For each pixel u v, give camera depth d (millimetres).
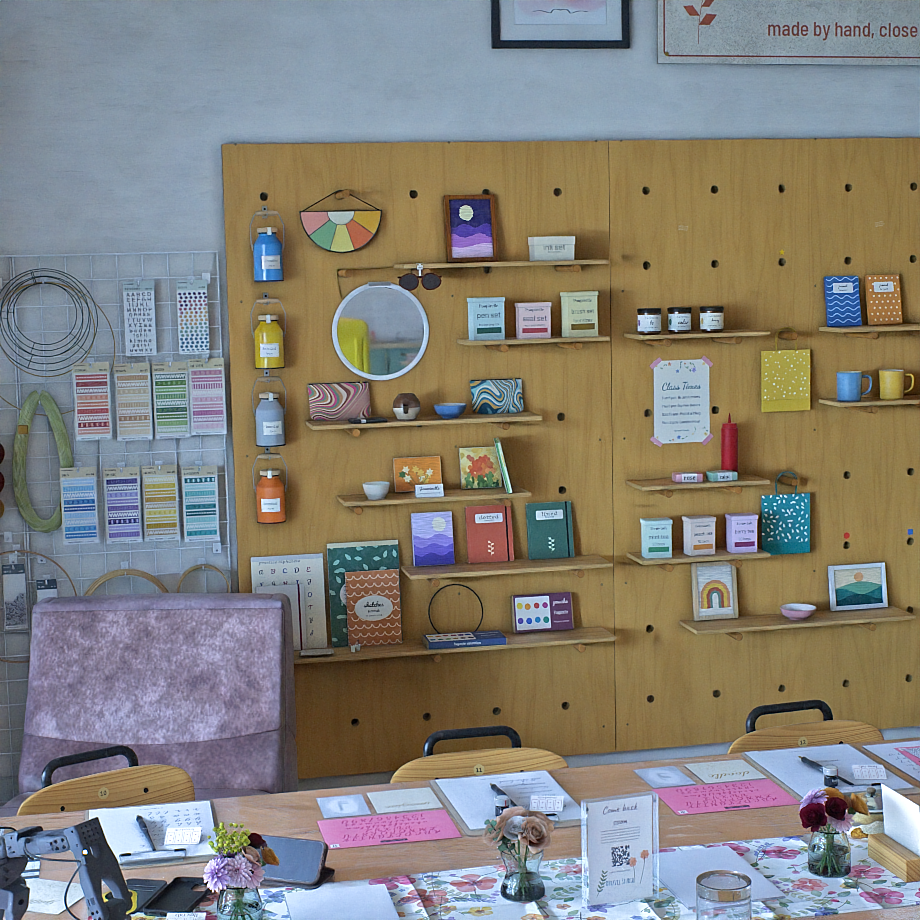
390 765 5541
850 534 5790
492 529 5495
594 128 5501
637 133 5533
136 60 5179
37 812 3382
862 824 3021
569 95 5472
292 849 2928
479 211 5377
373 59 5328
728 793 3336
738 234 5585
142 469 5286
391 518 5449
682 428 5620
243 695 4566
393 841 3106
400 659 5508
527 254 5444
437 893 2850
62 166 5168
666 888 2849
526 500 5536
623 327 5539
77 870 2444
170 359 5278
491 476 5466
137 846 3097
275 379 5260
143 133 5207
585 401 5540
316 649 5319
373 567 5430
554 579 5587
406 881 2906
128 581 5352
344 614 5407
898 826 2922
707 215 5556
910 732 5985
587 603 5620
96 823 2484
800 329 5668
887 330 5538
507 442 5501
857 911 2736
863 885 2843
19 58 5107
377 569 5432
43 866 3022
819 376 5701
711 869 2918
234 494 5391
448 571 5352
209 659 4603
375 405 5396
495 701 5592
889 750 3589
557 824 3170
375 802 3326
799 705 3771
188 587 5394
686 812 3229
